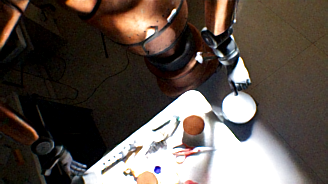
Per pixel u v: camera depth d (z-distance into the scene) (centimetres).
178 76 116.2
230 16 47.0
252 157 136.3
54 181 108.6
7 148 113.0
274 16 152.6
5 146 114.0
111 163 87.5
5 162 110.9
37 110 126.9
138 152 85.3
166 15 67.4
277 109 137.6
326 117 126.9
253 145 137.8
